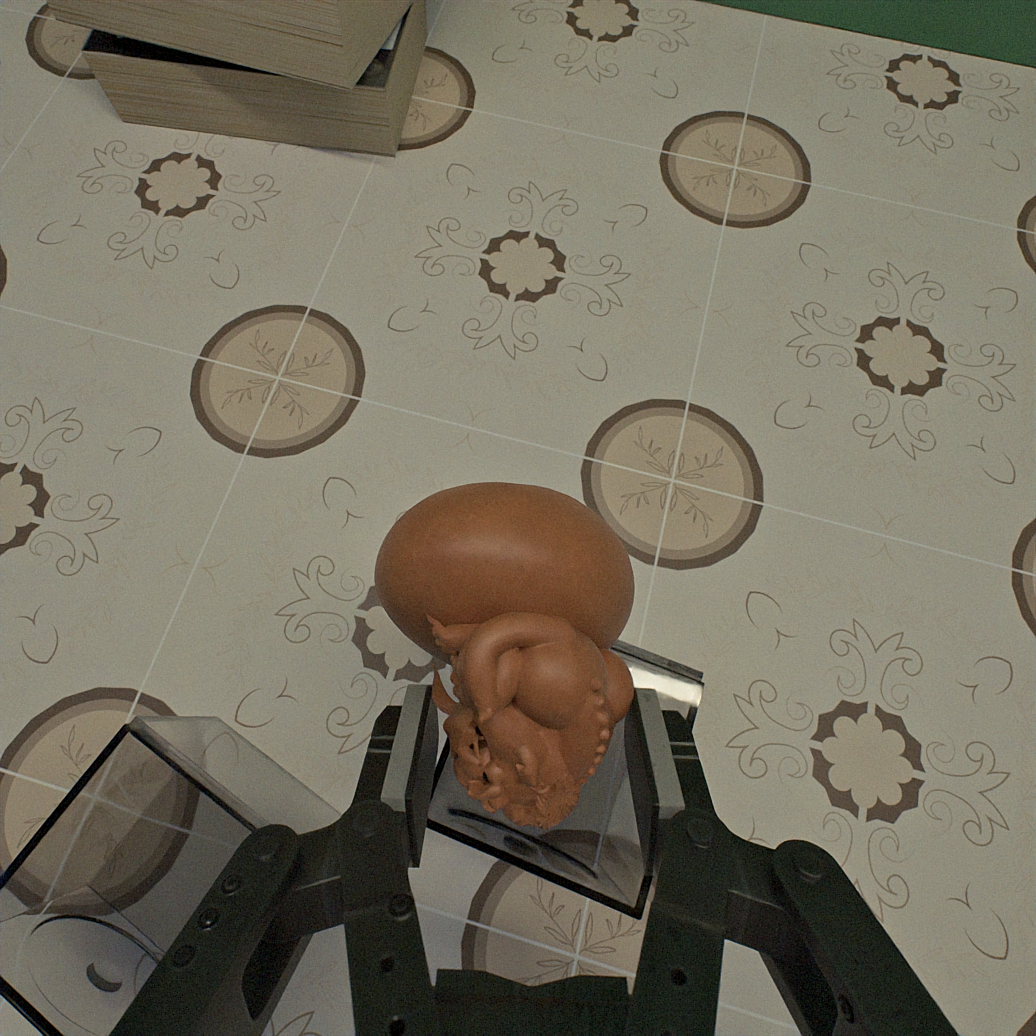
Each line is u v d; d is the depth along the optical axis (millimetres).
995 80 434
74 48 437
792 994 122
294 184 400
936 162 410
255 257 382
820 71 435
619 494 335
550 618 146
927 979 267
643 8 454
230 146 410
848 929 113
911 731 299
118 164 405
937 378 359
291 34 329
